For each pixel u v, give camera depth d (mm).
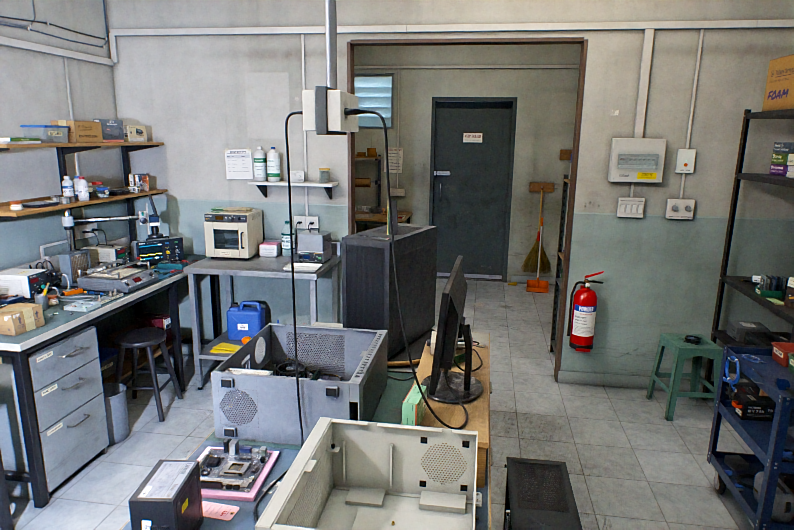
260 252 3751
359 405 1492
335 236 3836
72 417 2615
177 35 3691
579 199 3538
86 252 3198
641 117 3357
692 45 3250
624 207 3471
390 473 1321
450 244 6572
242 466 1416
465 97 6076
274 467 1444
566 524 1706
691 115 3324
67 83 3398
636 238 3539
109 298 2852
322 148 3713
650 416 3367
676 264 3537
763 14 3162
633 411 3426
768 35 3181
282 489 1056
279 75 3649
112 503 2506
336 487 1358
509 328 4891
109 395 3097
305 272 3346
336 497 1325
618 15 3274
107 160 3801
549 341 4591
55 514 2428
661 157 3341
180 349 3543
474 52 5964
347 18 3506
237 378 1529
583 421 3296
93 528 2346
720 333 3435
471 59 5984
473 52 5965
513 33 3381
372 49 6114
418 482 1329
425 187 6363
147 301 4170
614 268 3601
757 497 2312
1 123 2961
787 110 2756
